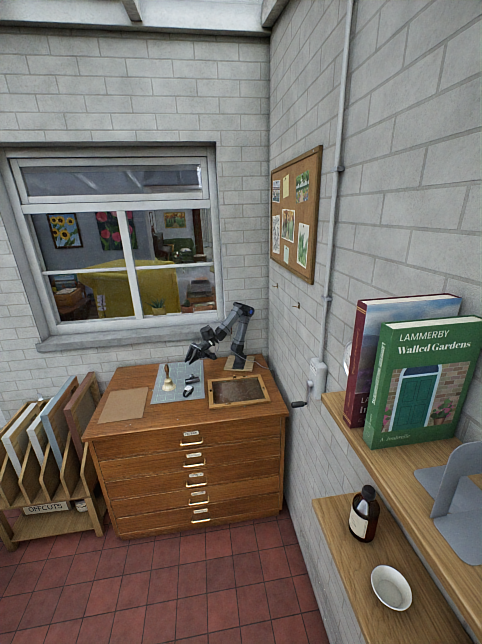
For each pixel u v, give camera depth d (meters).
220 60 1.446
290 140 1.267
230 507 1.709
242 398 1.601
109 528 1.798
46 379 1.937
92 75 1.396
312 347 1.207
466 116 0.455
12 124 1.420
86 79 1.398
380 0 0.628
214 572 1.563
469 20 0.438
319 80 0.945
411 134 0.571
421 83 0.536
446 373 0.458
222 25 1.363
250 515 1.806
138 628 1.362
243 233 1.773
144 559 1.632
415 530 0.374
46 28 1.313
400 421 0.482
